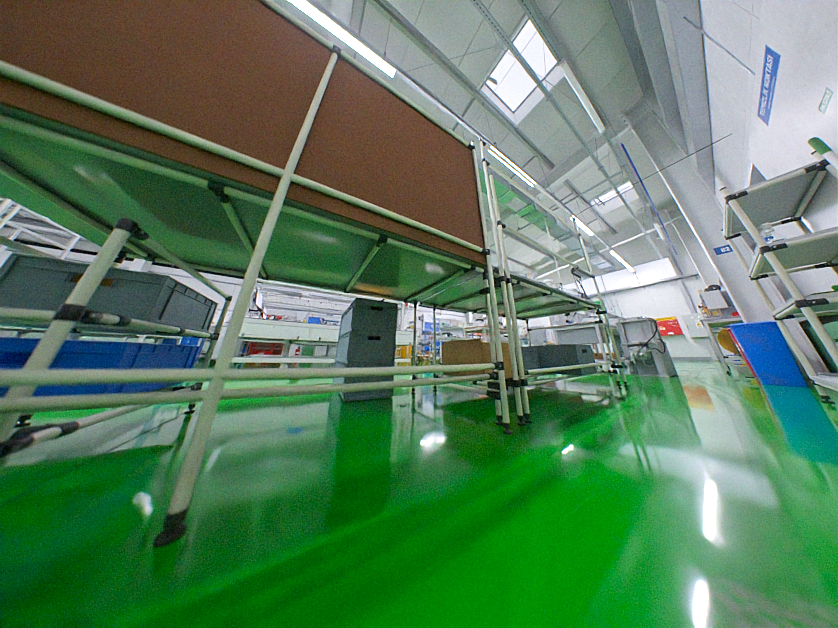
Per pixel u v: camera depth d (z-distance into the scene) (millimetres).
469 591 267
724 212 1307
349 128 890
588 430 849
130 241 941
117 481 464
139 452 602
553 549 326
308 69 861
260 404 1232
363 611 243
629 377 2553
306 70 852
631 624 225
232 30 711
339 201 751
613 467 564
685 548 315
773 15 829
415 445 734
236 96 649
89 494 416
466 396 1602
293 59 831
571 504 428
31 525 332
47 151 494
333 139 822
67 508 375
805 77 838
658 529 354
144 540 322
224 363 434
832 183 965
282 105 736
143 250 1030
